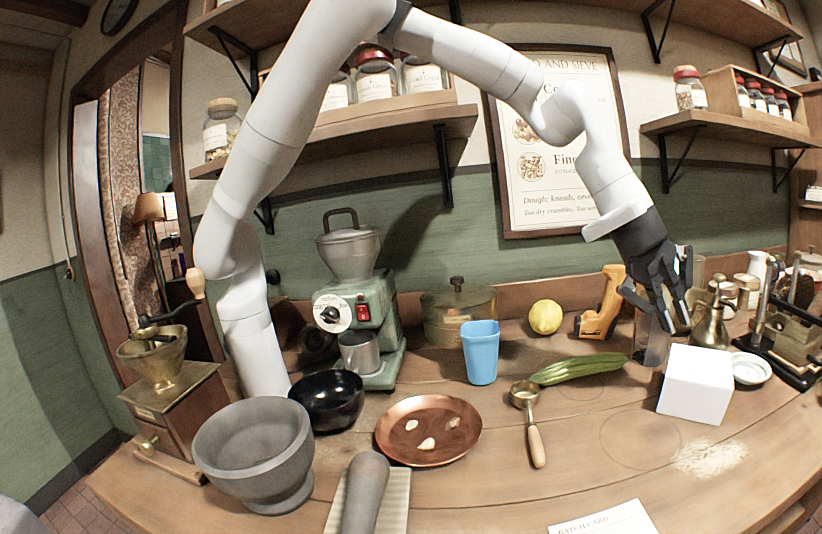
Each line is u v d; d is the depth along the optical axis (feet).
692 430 0.859
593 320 1.801
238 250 1.418
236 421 1.047
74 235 2.894
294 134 1.105
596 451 0.969
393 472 1.028
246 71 2.235
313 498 0.937
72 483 2.328
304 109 1.045
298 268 2.591
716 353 1.009
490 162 2.249
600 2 1.701
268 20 1.734
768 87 1.206
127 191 5.212
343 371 1.581
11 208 2.124
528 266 2.392
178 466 0.953
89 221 3.107
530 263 2.385
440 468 1.067
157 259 5.784
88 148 2.936
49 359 2.802
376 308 1.579
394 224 2.425
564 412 1.254
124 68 2.608
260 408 1.109
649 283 1.082
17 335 2.153
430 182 2.326
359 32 0.889
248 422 1.083
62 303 3.339
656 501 0.638
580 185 2.169
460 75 1.122
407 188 2.353
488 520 0.787
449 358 1.962
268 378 1.557
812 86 0.978
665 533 0.505
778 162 1.784
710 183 2.019
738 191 1.974
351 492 0.819
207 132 1.747
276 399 1.116
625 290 1.111
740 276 1.659
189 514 0.745
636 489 0.723
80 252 2.947
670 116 1.577
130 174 5.266
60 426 2.614
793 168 1.660
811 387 0.608
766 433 0.606
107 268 3.477
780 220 1.922
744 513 0.386
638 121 2.016
